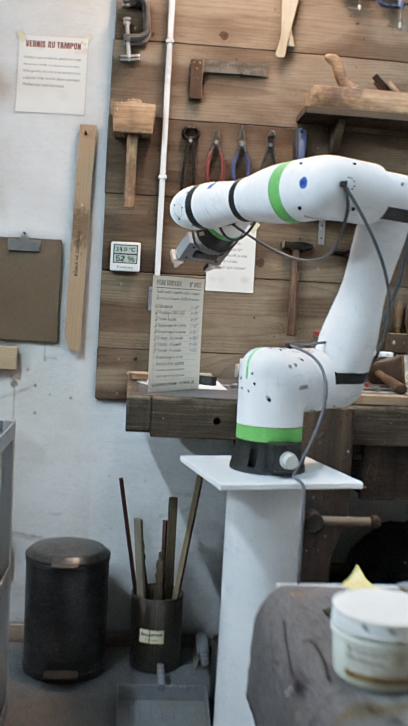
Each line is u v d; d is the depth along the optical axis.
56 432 2.667
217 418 2.130
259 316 2.676
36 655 2.420
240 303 2.669
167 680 2.471
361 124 2.617
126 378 2.653
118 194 2.618
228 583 1.743
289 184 1.631
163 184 2.597
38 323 2.626
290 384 1.702
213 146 2.613
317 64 2.644
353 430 2.109
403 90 2.671
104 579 2.468
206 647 2.581
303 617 0.949
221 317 2.667
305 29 2.634
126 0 2.534
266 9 2.620
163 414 2.068
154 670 2.507
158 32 2.597
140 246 2.611
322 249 2.680
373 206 1.640
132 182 2.559
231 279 2.660
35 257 2.613
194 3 2.601
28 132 2.604
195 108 2.621
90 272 2.646
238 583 1.721
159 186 2.601
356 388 1.822
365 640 0.764
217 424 2.089
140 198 2.624
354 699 0.749
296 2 2.603
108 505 2.695
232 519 1.735
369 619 0.766
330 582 2.590
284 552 1.711
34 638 2.423
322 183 1.572
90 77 2.609
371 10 2.605
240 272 2.660
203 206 1.877
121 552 2.707
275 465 1.658
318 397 1.758
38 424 2.661
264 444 1.702
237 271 2.660
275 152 2.614
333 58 2.538
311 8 2.631
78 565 2.386
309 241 2.675
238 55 2.622
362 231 1.739
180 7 2.598
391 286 2.707
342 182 1.563
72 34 2.597
